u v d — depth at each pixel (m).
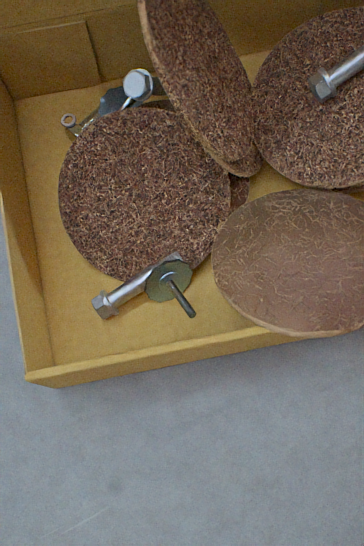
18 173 0.402
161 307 0.399
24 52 0.384
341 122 0.368
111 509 0.375
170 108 0.401
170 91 0.300
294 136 0.381
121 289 0.384
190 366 0.393
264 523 0.371
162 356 0.331
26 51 0.384
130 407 0.388
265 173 0.417
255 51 0.436
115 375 0.380
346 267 0.335
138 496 0.377
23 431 0.387
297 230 0.357
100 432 0.385
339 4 0.398
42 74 0.410
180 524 0.373
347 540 0.368
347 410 0.384
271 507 0.373
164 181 0.380
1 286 0.407
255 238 0.357
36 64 0.399
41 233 0.413
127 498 0.377
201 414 0.386
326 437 0.381
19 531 0.374
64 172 0.383
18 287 0.342
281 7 0.393
